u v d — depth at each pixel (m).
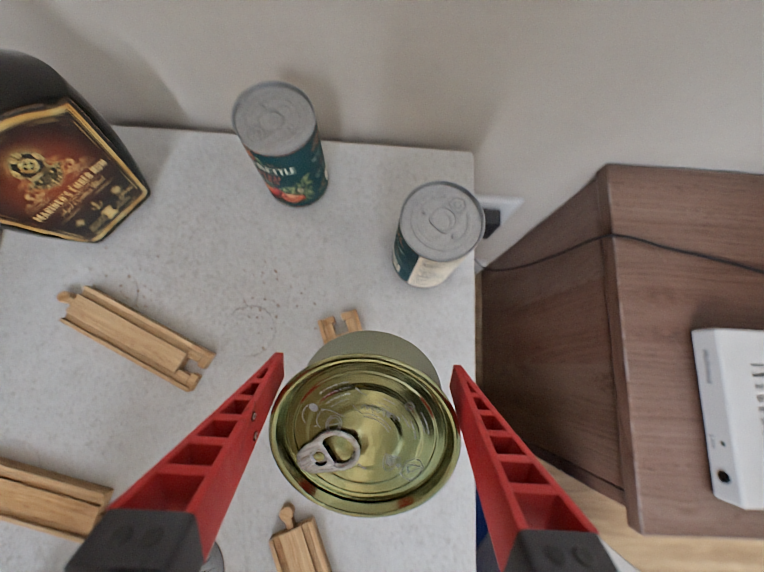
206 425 0.107
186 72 0.316
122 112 0.375
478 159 0.426
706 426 0.345
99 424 0.308
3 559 0.283
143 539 0.073
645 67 0.286
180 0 0.252
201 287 0.338
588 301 0.446
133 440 0.306
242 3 0.252
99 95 0.351
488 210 0.532
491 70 0.297
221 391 0.319
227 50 0.291
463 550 0.300
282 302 0.339
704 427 0.352
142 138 0.369
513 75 0.301
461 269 0.354
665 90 0.308
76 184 0.281
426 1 0.243
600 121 0.350
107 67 0.316
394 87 0.321
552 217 0.551
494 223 0.528
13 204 0.253
